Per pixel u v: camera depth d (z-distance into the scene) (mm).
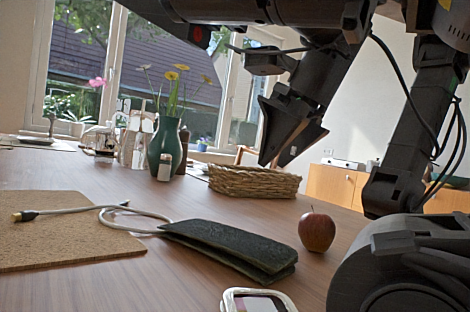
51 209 495
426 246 105
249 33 3853
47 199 548
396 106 3108
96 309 260
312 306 320
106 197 643
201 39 245
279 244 428
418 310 97
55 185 681
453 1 120
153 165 990
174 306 282
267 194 923
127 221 506
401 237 109
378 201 465
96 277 312
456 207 2213
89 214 499
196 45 242
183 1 173
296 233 589
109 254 361
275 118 364
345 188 2984
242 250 382
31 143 1386
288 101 328
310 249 491
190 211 633
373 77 3346
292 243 523
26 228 401
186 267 367
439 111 479
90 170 947
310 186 3347
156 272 343
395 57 3162
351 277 115
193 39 237
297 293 344
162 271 347
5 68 2534
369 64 3400
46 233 395
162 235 455
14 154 1036
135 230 448
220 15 173
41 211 447
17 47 2558
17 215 412
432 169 2696
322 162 3380
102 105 3045
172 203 679
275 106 335
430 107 473
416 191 463
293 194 982
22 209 474
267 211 745
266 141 373
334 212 865
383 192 462
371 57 3388
